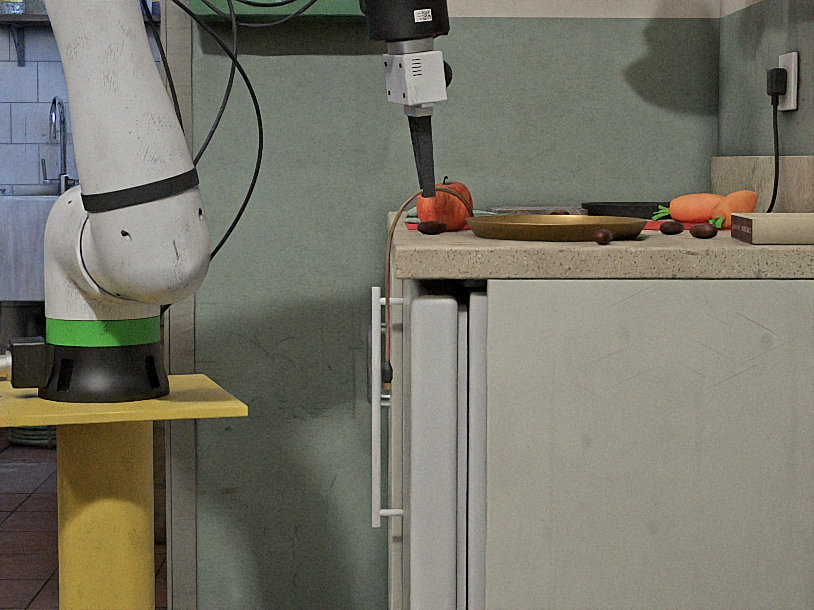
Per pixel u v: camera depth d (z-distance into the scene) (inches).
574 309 68.87
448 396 69.93
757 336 69.12
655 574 69.92
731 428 69.44
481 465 70.20
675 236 78.42
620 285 68.82
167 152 67.75
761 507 69.76
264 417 117.64
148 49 68.11
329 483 118.15
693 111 116.34
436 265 68.59
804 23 92.93
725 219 85.19
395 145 116.14
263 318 117.02
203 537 118.31
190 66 115.26
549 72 115.90
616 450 69.42
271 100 115.69
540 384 69.11
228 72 115.47
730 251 68.78
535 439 69.31
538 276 68.72
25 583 150.34
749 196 86.41
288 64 115.50
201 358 117.19
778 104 95.71
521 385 69.10
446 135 116.15
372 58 115.58
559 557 69.77
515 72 115.86
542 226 72.80
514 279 68.80
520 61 115.80
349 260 116.78
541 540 69.70
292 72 115.55
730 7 112.40
